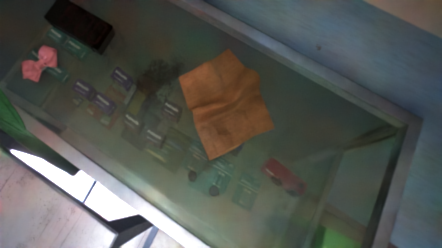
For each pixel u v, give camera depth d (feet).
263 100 1.556
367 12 1.195
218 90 1.554
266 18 1.583
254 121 1.481
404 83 1.393
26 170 1.403
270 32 1.665
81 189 4.490
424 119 1.518
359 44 1.358
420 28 1.118
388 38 1.239
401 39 1.206
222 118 1.529
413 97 1.434
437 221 2.438
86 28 1.647
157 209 1.395
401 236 3.306
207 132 1.492
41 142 1.760
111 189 1.428
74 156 1.484
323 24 1.385
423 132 1.608
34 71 1.570
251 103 1.527
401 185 1.409
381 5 1.134
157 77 1.618
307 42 1.552
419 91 1.379
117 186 1.432
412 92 1.410
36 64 1.586
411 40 1.183
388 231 1.345
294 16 1.451
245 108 1.519
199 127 1.520
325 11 1.315
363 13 1.210
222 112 1.518
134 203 1.405
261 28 1.682
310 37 1.508
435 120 1.477
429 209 2.344
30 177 1.392
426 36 1.131
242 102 1.553
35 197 1.362
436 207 2.245
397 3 1.090
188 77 1.580
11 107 1.427
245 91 1.488
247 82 1.482
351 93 1.569
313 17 1.385
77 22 1.661
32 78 1.567
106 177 1.447
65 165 2.177
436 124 1.497
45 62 1.607
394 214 1.368
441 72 1.224
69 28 1.651
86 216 1.331
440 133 1.535
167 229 1.365
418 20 1.097
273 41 1.676
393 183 1.413
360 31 1.294
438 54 1.164
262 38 1.684
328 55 1.541
